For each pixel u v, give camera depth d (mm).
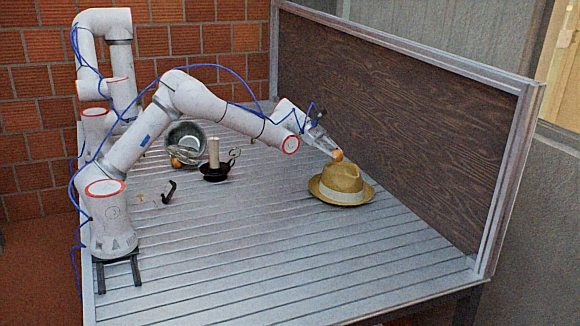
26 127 2845
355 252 1558
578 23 4147
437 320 2157
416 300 1373
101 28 1903
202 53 3080
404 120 1774
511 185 1328
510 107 1310
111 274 1415
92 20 1879
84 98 1680
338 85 2215
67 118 2913
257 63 3257
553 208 1502
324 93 2362
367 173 2084
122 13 1923
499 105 1345
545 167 1508
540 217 1553
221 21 3041
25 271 2621
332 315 1292
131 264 1429
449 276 1462
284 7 2575
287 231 1656
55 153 2977
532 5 1468
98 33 1916
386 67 1833
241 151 2263
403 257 1544
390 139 1879
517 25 1529
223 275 1429
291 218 1745
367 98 1994
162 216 1716
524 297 1664
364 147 2075
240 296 1348
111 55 1971
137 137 1519
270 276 1432
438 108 1587
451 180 1579
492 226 1384
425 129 1667
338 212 1785
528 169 1570
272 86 2942
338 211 1791
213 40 3068
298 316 1288
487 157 1415
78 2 2673
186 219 1706
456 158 1541
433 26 1900
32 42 2668
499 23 1595
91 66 1734
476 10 1680
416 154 1736
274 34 2803
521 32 1519
